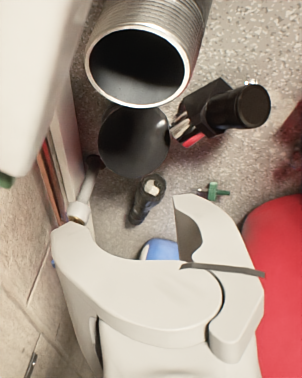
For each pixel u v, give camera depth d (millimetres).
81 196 527
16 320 498
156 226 666
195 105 372
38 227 498
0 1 55
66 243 221
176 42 223
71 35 69
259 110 330
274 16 301
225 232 187
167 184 547
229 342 136
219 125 352
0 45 62
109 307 165
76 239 221
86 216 511
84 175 600
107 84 282
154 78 285
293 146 405
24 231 454
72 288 192
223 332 140
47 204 512
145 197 525
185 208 220
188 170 503
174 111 424
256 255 456
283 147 411
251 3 299
